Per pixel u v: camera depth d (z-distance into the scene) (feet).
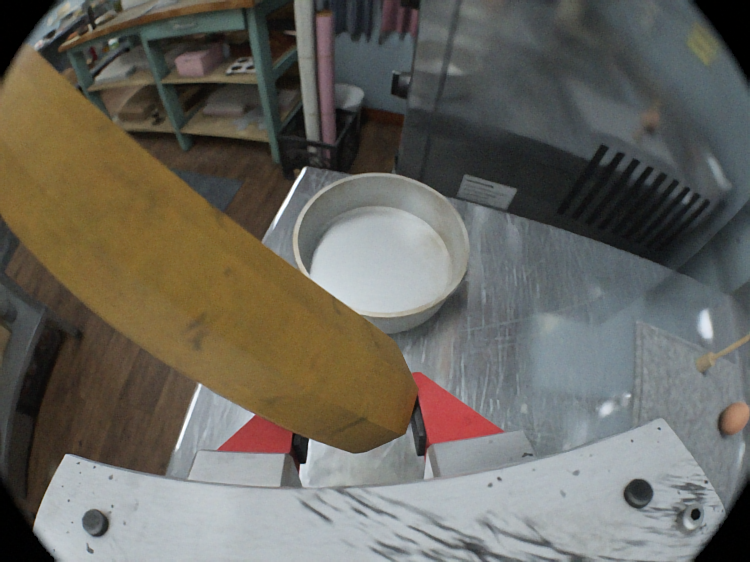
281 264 0.180
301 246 1.029
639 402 0.904
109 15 3.273
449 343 1.009
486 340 1.019
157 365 3.697
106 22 3.323
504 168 1.460
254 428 0.259
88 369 3.531
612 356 1.004
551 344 1.020
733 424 0.712
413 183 1.102
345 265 1.120
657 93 0.859
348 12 4.345
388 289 1.084
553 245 1.226
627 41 0.756
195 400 0.873
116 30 3.154
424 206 1.158
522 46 0.949
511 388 0.945
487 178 1.542
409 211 1.225
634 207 1.364
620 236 1.560
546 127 1.205
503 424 0.890
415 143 1.482
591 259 1.207
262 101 4.398
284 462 0.221
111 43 6.732
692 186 1.105
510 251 1.196
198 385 0.901
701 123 0.839
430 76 1.169
